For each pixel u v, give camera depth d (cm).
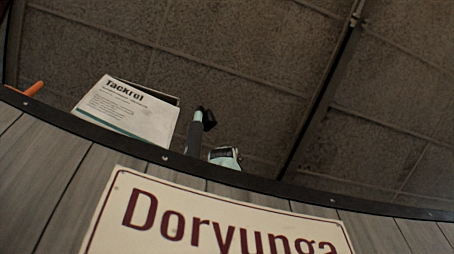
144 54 213.8
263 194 55.0
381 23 220.3
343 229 51.8
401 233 56.1
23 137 39.8
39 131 43.1
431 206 299.4
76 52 207.6
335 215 55.4
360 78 234.3
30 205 30.2
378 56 229.2
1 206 26.9
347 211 57.8
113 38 207.3
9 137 37.8
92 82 217.1
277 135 245.5
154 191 44.1
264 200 52.8
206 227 41.7
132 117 61.7
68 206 33.8
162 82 222.3
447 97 249.1
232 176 56.0
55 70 210.4
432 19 221.9
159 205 42.0
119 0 198.2
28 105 47.1
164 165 51.2
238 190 52.8
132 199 40.6
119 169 45.0
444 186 289.9
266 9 210.4
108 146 49.1
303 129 234.9
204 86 226.1
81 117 52.3
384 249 49.5
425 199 293.3
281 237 45.2
